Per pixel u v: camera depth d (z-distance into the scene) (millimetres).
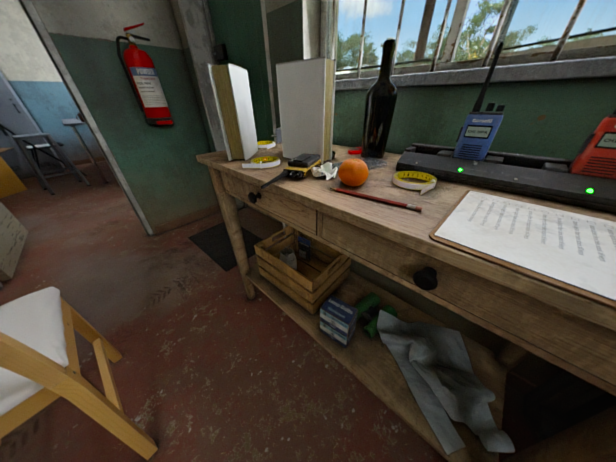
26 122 2889
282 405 733
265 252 849
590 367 233
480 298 285
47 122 3286
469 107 541
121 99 1274
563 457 294
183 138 1590
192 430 682
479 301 288
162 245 1564
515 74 452
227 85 534
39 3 967
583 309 190
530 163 406
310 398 749
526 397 723
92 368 847
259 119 1418
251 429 681
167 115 1342
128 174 1429
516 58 517
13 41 2839
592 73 389
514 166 393
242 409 726
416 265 333
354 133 793
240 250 930
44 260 1440
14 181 2534
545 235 264
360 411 715
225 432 676
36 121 3208
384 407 723
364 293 902
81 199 2346
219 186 742
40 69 3069
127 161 1400
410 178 470
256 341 929
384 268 382
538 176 367
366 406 726
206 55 1398
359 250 407
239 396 758
